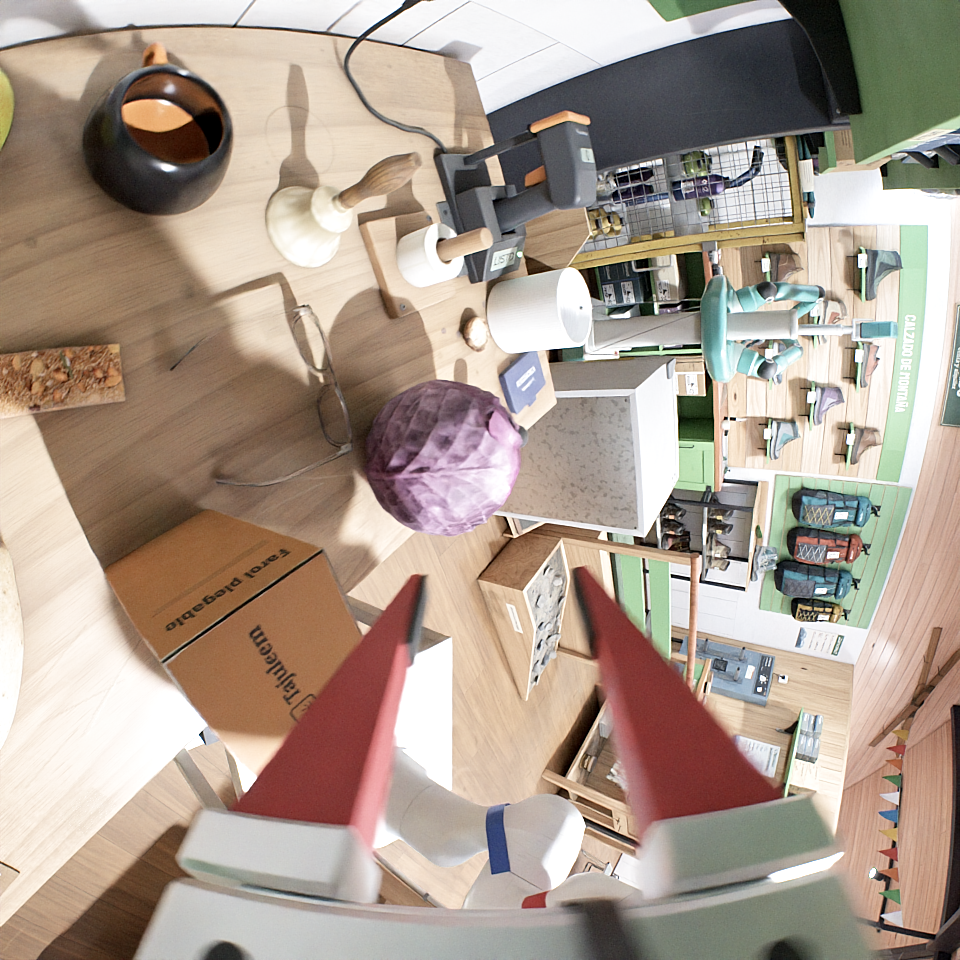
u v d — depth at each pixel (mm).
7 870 203
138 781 306
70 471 260
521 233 568
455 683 2086
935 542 2453
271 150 333
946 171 610
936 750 2938
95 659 282
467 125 525
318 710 89
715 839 54
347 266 423
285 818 65
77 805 262
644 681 90
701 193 1178
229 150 259
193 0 220
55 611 257
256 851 58
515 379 659
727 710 3553
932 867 2168
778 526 3214
